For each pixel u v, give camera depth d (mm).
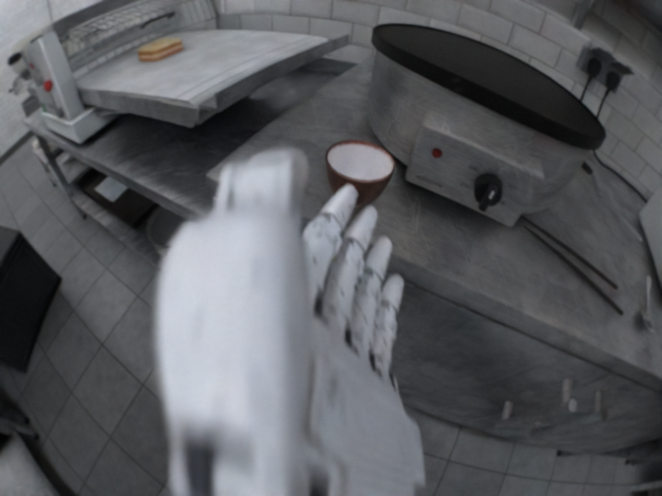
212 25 809
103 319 1063
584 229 382
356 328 130
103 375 912
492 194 265
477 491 757
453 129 276
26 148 1947
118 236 1110
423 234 337
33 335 881
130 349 1008
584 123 268
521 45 535
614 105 472
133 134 611
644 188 547
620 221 421
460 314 339
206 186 501
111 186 1263
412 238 332
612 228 399
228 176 53
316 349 79
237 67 498
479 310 317
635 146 496
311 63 858
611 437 414
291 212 51
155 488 683
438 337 402
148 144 581
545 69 543
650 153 467
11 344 721
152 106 436
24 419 620
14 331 754
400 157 378
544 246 345
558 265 327
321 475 55
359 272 146
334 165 345
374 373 108
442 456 864
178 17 765
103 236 1338
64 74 433
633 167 539
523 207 285
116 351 989
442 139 281
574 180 476
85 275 1180
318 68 864
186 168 530
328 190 368
